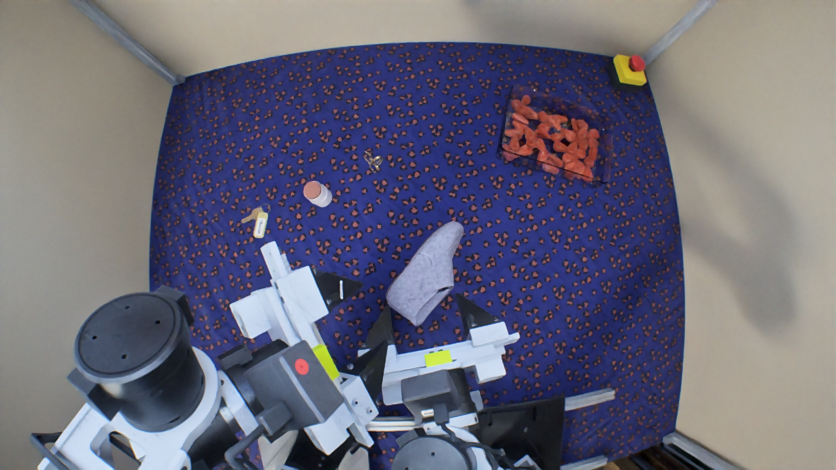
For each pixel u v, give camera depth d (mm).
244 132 555
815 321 219
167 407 98
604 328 530
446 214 547
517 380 514
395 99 571
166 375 95
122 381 76
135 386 81
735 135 383
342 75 575
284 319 201
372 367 259
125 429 88
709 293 470
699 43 415
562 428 478
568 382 515
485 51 593
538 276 538
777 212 308
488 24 537
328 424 197
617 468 1159
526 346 522
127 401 82
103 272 383
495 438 465
